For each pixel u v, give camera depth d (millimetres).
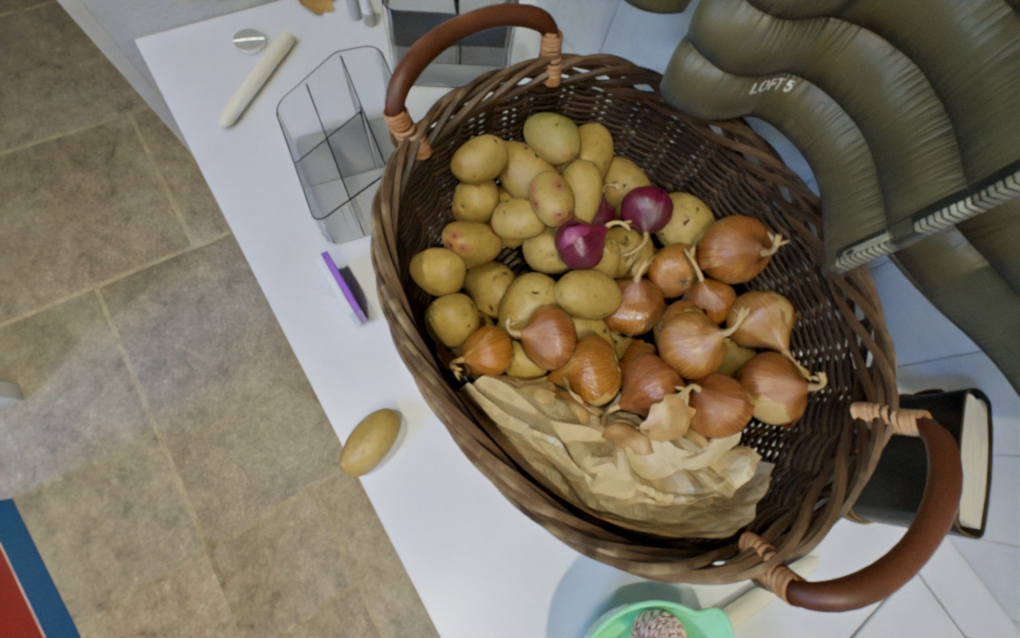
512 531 511
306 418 961
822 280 462
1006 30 264
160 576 838
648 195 484
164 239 1033
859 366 416
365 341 552
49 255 984
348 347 547
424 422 533
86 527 843
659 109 491
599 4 659
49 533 832
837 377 452
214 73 637
